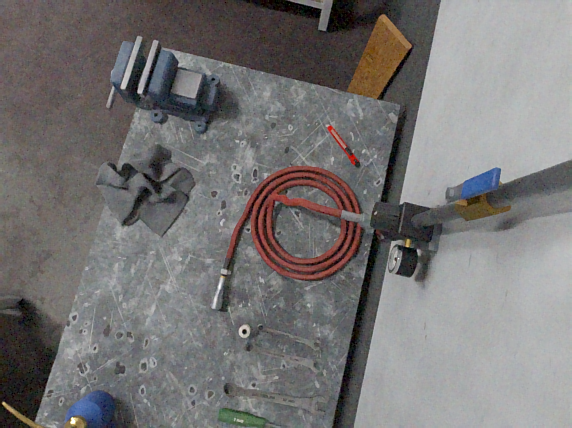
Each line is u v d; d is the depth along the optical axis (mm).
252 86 1039
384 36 1205
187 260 968
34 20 2030
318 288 962
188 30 2033
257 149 1013
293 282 963
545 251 372
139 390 921
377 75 1382
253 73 1044
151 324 944
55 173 1910
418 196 776
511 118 495
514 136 477
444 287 564
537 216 396
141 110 1025
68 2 2048
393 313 752
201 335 942
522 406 351
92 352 933
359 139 1021
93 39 2018
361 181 1004
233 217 986
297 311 953
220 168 1004
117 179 959
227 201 992
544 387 331
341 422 923
